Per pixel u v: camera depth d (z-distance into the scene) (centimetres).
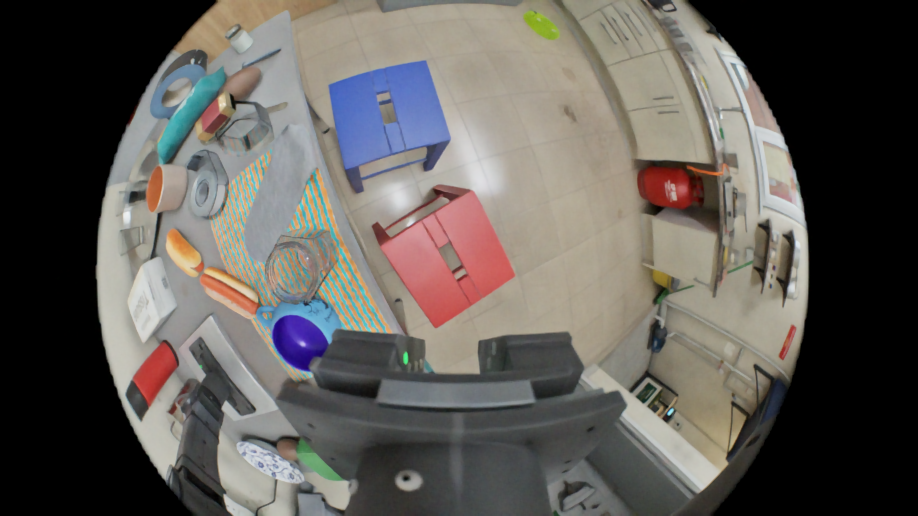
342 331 8.2
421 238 60.3
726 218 66.3
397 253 59.7
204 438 10.0
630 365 198.9
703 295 123.9
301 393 5.1
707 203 96.1
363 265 32.1
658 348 186.4
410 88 48.8
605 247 139.0
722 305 99.2
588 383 151.8
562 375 6.1
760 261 47.8
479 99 96.2
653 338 193.9
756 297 54.7
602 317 155.8
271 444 34.9
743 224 61.9
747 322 65.4
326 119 81.3
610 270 145.8
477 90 94.5
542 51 93.3
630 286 158.8
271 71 18.7
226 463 22.5
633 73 74.2
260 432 33.4
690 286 129.7
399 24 71.6
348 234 30.5
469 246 64.1
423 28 75.9
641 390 206.1
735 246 75.9
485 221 63.4
